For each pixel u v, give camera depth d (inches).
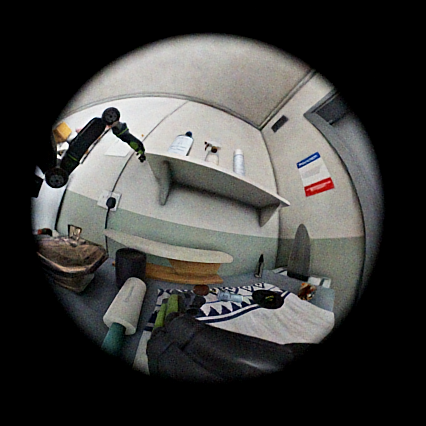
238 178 11.31
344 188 5.41
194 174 12.18
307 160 13.87
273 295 6.16
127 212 11.97
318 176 11.35
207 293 6.77
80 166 8.02
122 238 7.53
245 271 16.18
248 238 17.88
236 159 15.05
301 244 10.51
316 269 8.33
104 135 11.17
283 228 20.38
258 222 19.58
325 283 4.45
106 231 7.19
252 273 13.76
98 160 10.47
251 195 15.13
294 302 3.99
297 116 12.79
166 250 9.00
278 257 19.03
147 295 4.87
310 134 10.93
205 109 25.36
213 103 26.81
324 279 5.35
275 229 21.30
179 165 10.52
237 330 2.73
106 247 8.64
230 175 11.04
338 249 5.39
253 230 18.67
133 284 3.87
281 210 22.32
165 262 12.43
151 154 8.56
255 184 12.09
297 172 17.53
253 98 19.86
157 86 15.34
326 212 9.46
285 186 21.79
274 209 16.07
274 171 26.68
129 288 3.33
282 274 12.56
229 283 10.18
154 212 13.54
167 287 7.12
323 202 10.33
